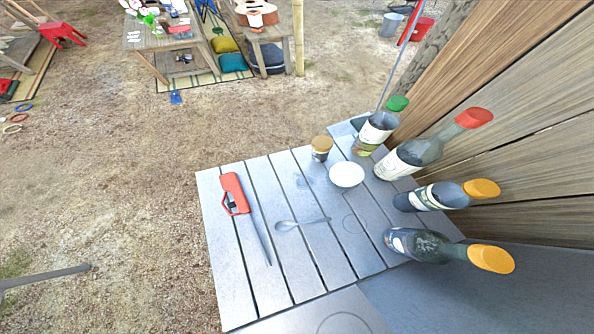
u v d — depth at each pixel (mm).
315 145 366
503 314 162
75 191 1241
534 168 270
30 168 1333
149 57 2135
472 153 345
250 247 351
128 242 1074
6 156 1386
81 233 1098
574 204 247
